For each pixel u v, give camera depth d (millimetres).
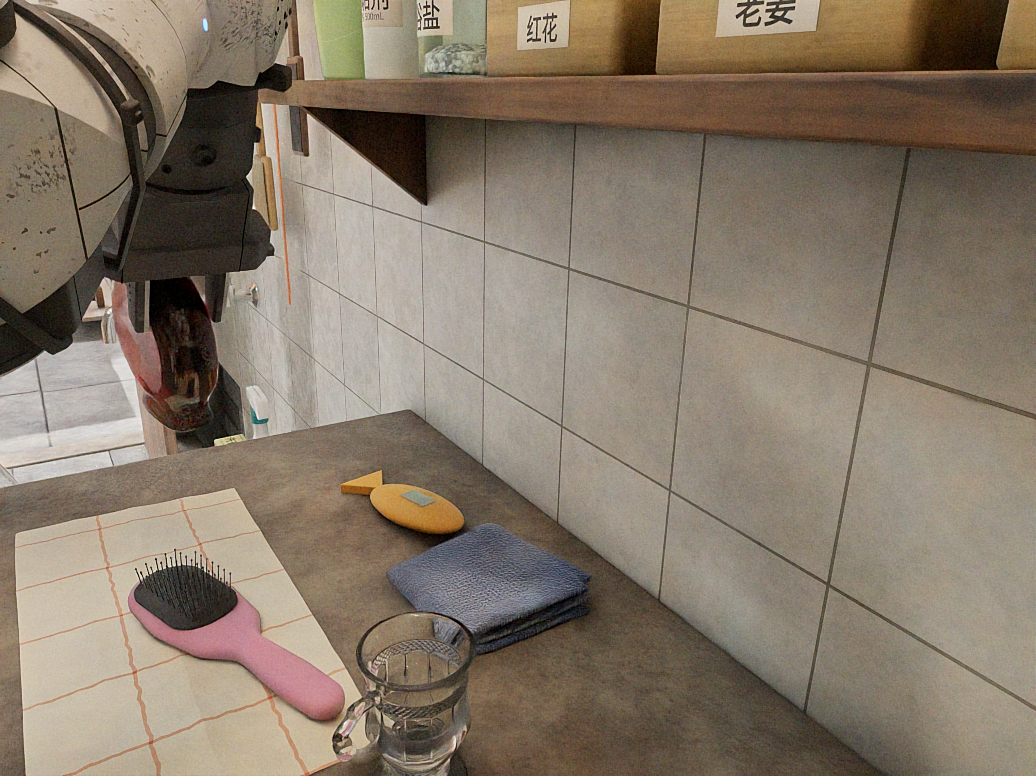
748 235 518
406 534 748
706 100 307
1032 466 390
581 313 690
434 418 994
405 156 881
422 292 962
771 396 524
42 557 695
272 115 1361
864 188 442
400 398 1079
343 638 603
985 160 385
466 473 872
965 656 437
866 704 500
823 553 509
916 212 419
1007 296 387
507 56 459
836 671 516
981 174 388
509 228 768
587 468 722
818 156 464
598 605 650
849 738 516
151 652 580
